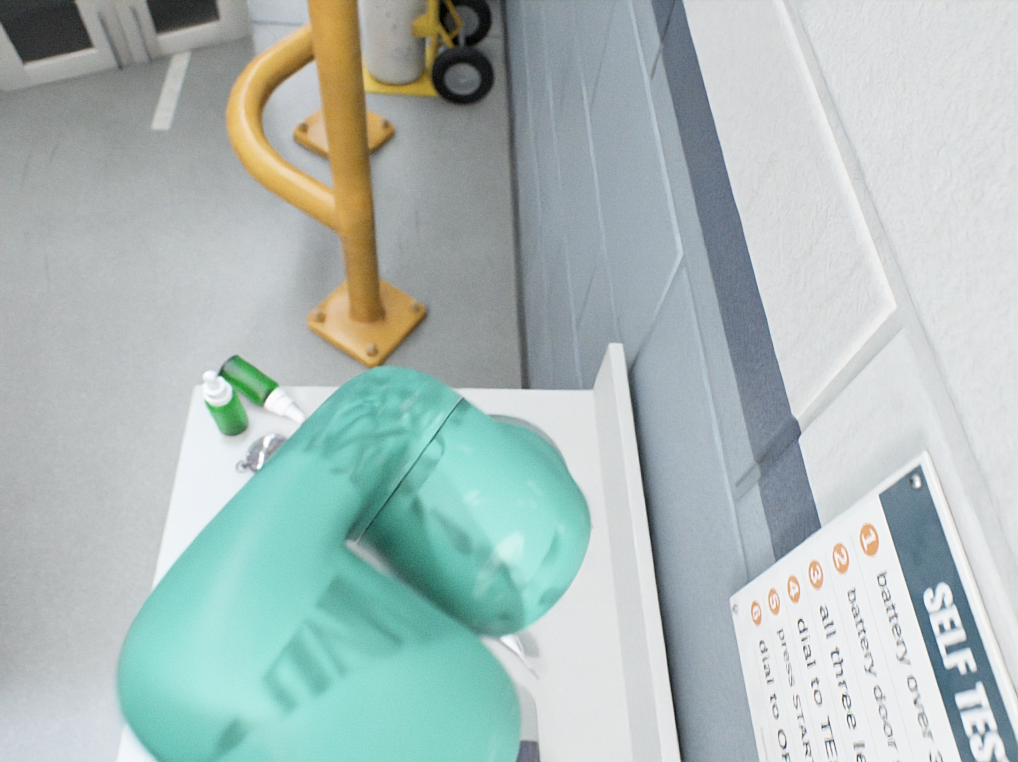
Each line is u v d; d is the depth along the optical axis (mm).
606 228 938
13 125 2172
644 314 760
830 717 381
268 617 202
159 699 196
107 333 1844
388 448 263
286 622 203
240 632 199
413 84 2422
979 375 288
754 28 500
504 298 2016
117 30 2212
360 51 1259
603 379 817
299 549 218
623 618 716
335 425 258
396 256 2056
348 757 190
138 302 1899
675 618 650
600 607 746
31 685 1429
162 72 2347
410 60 2338
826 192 404
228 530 221
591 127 1038
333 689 200
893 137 345
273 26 2516
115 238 1996
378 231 2096
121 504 1627
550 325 1390
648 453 740
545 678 707
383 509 274
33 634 1476
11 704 1409
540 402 862
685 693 622
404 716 202
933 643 303
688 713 614
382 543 280
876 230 362
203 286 1943
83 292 1899
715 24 571
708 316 578
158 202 2074
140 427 1724
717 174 563
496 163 2279
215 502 764
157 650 200
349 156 1414
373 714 199
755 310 492
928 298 319
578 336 1118
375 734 196
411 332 1925
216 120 2261
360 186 1488
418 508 271
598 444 838
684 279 639
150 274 1947
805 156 428
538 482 278
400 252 2064
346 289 1940
